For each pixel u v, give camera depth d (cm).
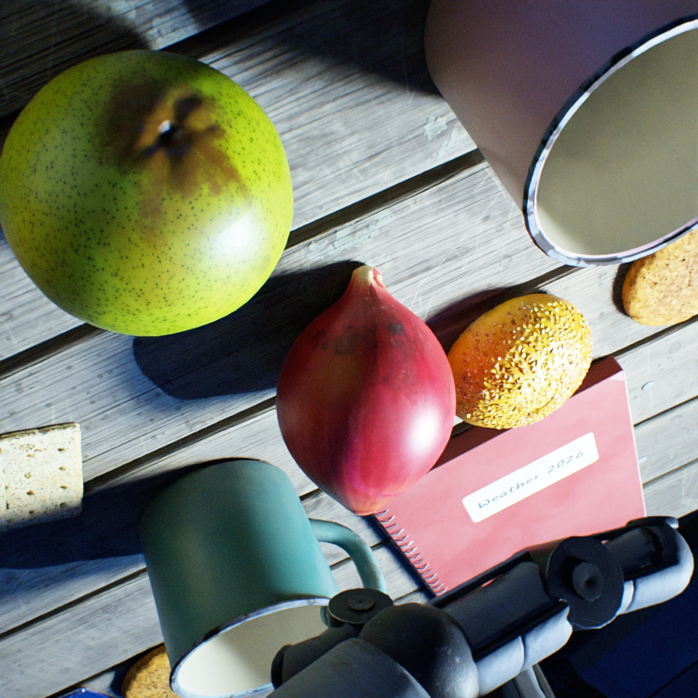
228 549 40.0
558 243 27.6
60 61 26.1
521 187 25.6
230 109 23.6
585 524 61.6
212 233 22.9
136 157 22.1
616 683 121.6
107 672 55.6
